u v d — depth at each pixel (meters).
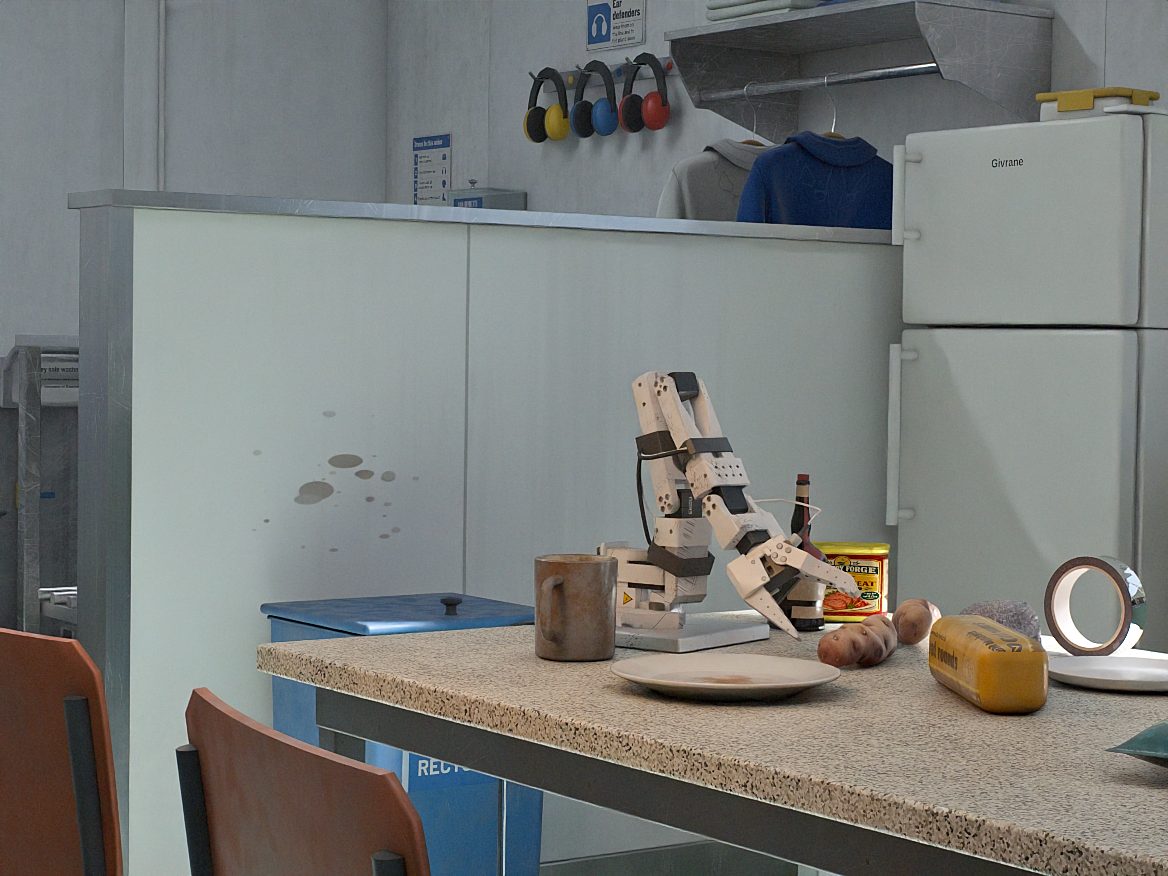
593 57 6.404
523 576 4.145
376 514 3.969
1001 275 4.300
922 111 5.367
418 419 4.009
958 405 4.392
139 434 3.715
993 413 4.319
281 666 2.286
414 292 3.994
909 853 1.639
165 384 3.737
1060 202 4.181
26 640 1.748
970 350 4.365
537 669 2.172
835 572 2.257
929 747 1.780
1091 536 4.129
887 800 1.591
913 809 1.570
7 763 1.800
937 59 4.851
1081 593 4.149
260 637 3.852
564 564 2.218
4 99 6.586
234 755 1.399
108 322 3.671
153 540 3.736
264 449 3.843
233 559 3.818
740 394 4.411
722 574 4.403
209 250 3.772
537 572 2.241
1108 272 4.092
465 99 6.928
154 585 3.740
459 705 2.026
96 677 1.694
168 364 3.739
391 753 3.547
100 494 3.700
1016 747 1.786
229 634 3.819
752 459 4.434
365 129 7.251
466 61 6.922
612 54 6.333
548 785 1.997
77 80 6.707
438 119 7.050
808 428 4.510
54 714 1.735
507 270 4.101
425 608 3.721
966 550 4.379
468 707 2.014
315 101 7.148
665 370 4.308
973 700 1.956
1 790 1.814
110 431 3.680
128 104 6.799
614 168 6.331
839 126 5.597
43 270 6.671
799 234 4.433
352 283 3.925
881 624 2.251
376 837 1.215
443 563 4.049
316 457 3.898
